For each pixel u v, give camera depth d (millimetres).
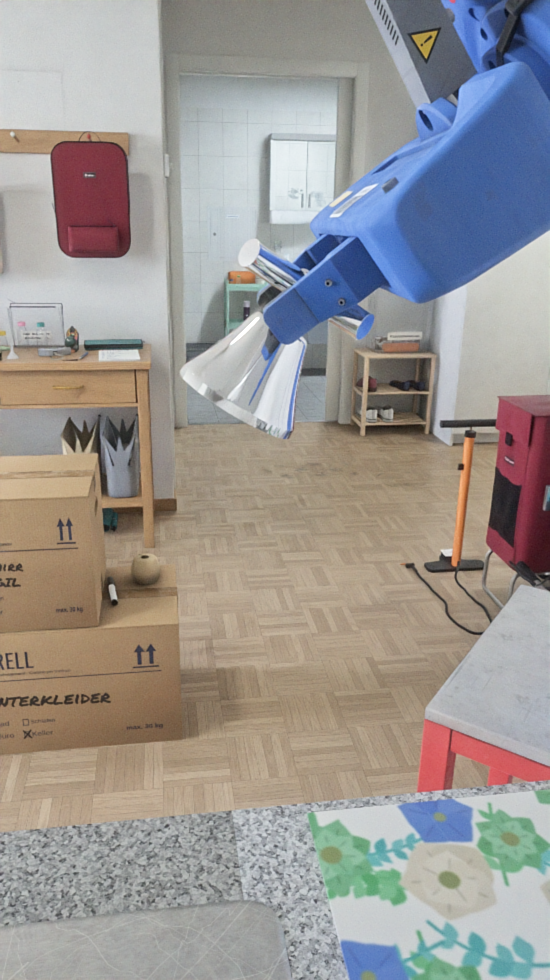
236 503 3477
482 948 368
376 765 1805
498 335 4218
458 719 834
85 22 2693
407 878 407
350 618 2476
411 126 4333
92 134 2804
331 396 4880
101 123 2811
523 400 2393
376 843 430
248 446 4366
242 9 4010
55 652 1749
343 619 2470
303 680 2137
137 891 401
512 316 4191
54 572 1684
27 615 1711
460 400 4321
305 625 2430
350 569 2828
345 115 4309
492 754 822
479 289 4111
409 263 241
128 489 2938
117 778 1752
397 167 315
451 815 451
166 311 3082
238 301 6452
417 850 425
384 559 2916
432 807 457
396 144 4355
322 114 6036
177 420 4726
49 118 2781
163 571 2029
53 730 1821
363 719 1972
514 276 4114
